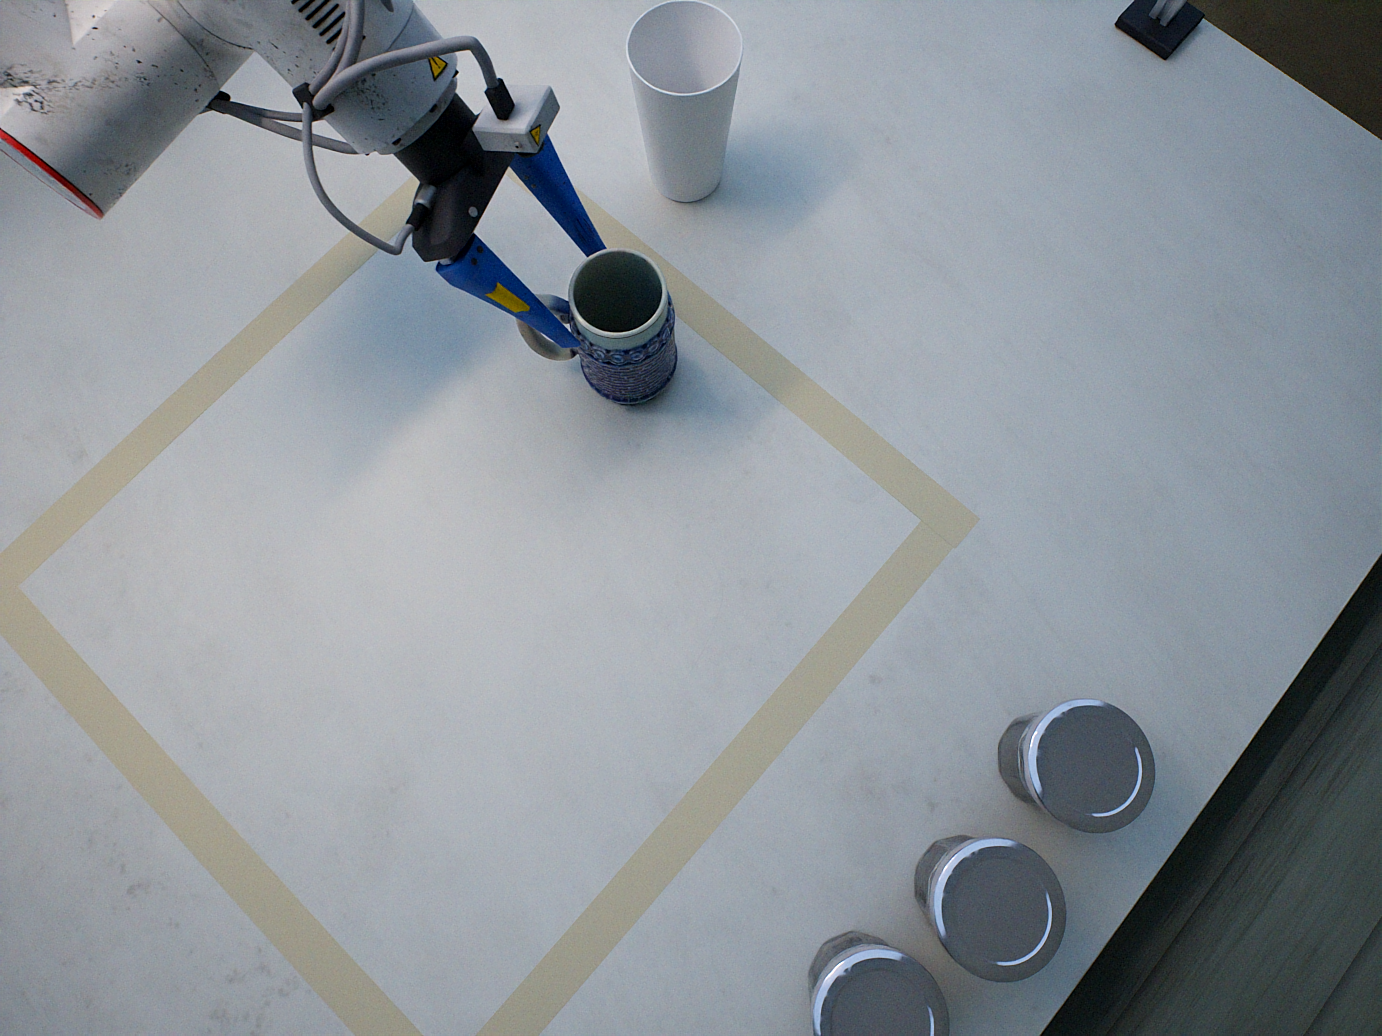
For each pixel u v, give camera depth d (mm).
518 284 530
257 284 714
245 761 619
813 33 778
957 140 750
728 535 661
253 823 608
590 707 629
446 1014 578
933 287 714
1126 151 748
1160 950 605
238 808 611
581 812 611
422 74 433
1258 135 753
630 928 592
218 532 661
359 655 638
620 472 674
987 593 651
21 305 709
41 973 583
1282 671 636
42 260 720
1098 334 704
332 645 640
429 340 701
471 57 771
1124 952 638
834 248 723
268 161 744
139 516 664
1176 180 741
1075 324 706
